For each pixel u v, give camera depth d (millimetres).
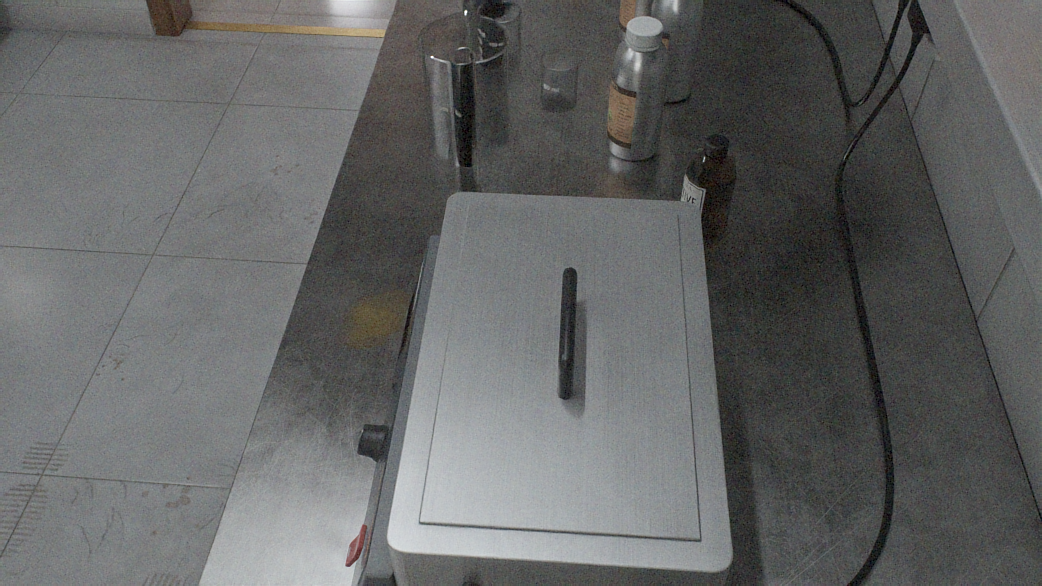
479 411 595
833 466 756
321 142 2513
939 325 857
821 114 1077
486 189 992
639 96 960
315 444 774
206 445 1855
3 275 2181
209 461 1829
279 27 2904
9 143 2519
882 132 1053
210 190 2382
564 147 1040
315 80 2711
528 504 549
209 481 1798
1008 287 803
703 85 1118
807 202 974
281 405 802
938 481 746
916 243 931
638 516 543
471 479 561
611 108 994
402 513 549
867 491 740
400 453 627
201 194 2371
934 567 696
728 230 946
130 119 2589
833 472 752
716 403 601
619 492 554
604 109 1088
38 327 2070
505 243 700
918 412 791
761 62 1150
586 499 551
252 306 2108
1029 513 726
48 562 1687
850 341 845
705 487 559
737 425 784
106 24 2868
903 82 1102
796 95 1103
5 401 1933
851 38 1185
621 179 1002
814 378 817
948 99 962
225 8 2986
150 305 2113
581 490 555
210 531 1726
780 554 704
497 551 532
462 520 543
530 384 610
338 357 837
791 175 1004
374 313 872
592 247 696
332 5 2995
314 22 2926
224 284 2155
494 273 679
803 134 1052
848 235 930
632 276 676
